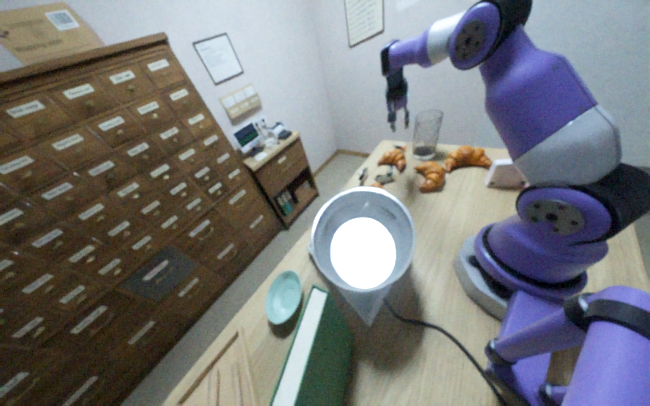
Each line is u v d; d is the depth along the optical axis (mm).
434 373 264
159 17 1062
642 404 61
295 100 1948
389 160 678
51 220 794
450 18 225
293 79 1857
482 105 1179
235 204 1432
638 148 813
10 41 650
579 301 103
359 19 1468
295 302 417
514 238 222
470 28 193
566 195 168
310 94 2082
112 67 802
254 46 1493
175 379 1215
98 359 1053
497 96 192
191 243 1263
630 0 660
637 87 739
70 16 721
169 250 1171
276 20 1567
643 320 75
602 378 68
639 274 257
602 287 262
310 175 1976
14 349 816
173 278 1237
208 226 1320
